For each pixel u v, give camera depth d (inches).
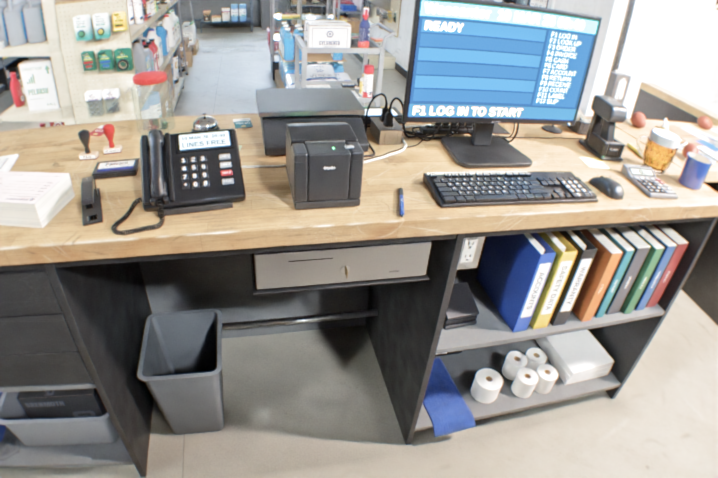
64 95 97.76
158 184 36.21
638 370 74.85
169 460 57.80
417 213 40.32
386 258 42.88
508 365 67.15
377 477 58.18
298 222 38.02
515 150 52.54
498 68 45.44
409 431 60.43
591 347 69.99
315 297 75.96
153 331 60.52
